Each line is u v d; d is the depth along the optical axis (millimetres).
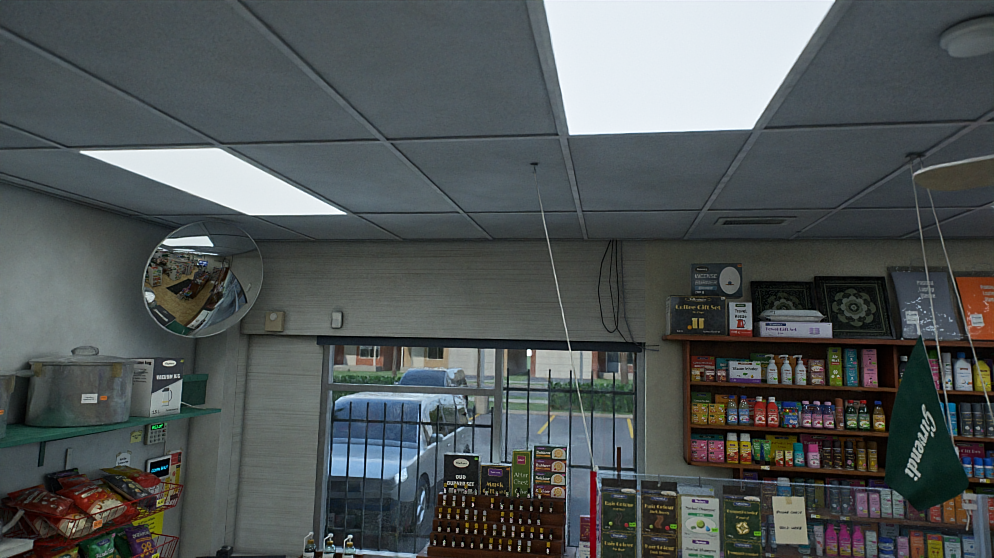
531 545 3716
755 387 3917
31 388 3007
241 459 4517
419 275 4339
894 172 2499
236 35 1519
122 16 1446
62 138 2350
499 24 1432
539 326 4172
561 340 4271
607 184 2787
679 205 3164
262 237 4452
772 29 1415
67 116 2113
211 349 4354
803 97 1806
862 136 2118
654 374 4025
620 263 4136
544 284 4198
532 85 1759
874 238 3896
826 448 3655
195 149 2406
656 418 3994
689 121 1986
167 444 4111
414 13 1389
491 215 3513
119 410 3127
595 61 1587
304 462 4443
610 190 2891
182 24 1473
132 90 1875
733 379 3780
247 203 3324
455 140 2221
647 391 4020
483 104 1899
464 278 4288
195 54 1623
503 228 3885
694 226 3653
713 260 4047
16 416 3085
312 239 4438
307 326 4424
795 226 3600
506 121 2042
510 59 1602
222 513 4316
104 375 3060
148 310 3619
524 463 3997
